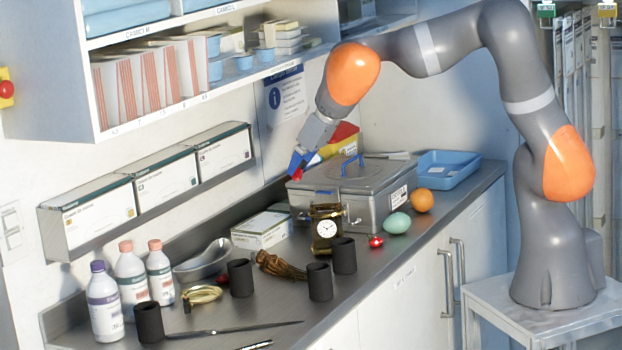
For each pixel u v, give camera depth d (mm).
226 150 2593
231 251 2474
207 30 2549
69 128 1888
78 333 2161
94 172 2250
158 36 2407
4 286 2010
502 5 2237
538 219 2479
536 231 2474
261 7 2811
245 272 2264
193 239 2581
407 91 3302
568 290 2461
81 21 1806
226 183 2730
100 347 2080
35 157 2080
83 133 1872
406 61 2292
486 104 3168
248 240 2580
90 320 2226
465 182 2978
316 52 2598
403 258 2471
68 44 1824
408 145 3362
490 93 3149
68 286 2193
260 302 2240
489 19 2231
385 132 3393
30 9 1849
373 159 2856
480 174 3043
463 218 2869
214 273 2445
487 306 2551
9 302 2025
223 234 2704
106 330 2086
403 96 3316
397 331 2496
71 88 1853
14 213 2017
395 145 3388
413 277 2565
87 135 1868
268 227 2580
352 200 2606
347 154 3039
